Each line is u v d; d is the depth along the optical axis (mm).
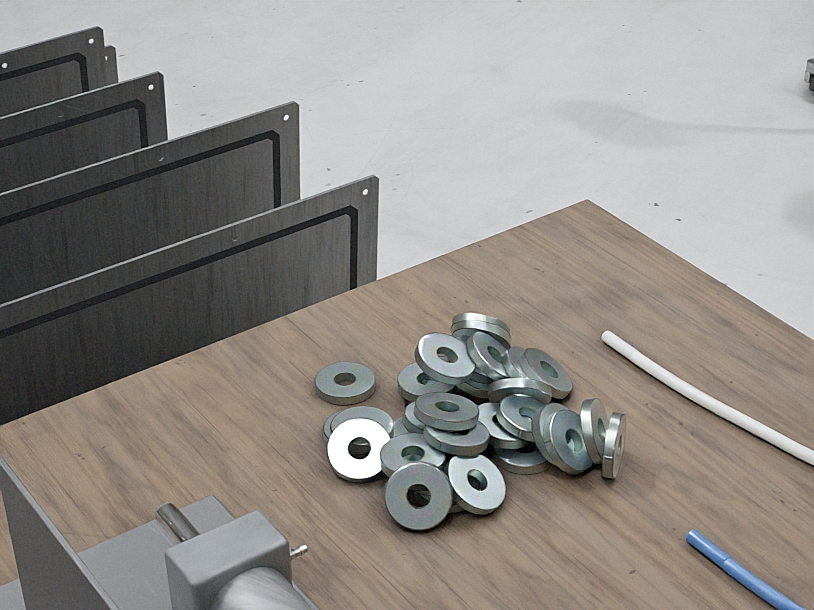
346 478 1185
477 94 3729
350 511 1162
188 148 1851
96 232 1837
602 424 1201
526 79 3789
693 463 1199
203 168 1879
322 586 1098
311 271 1825
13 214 1758
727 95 3701
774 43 3930
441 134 3568
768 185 3352
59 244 1816
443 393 1211
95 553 1115
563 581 1097
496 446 1194
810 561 1108
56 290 1627
